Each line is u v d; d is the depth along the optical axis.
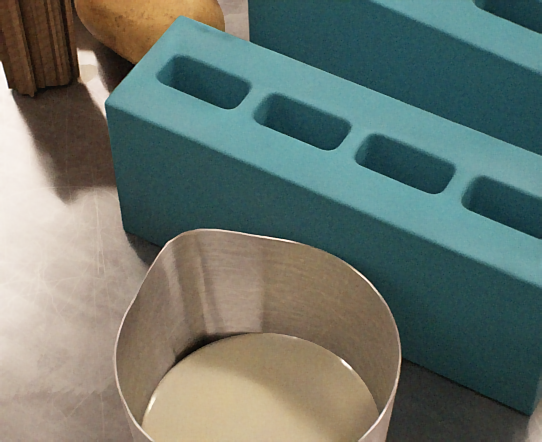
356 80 0.862
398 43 0.820
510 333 0.722
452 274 0.713
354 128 0.750
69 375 0.788
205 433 0.677
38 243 0.844
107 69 0.930
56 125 0.901
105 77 0.926
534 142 0.809
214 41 0.793
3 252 0.841
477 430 0.759
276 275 0.679
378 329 0.653
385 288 0.751
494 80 0.795
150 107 0.764
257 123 0.755
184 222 0.807
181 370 0.698
